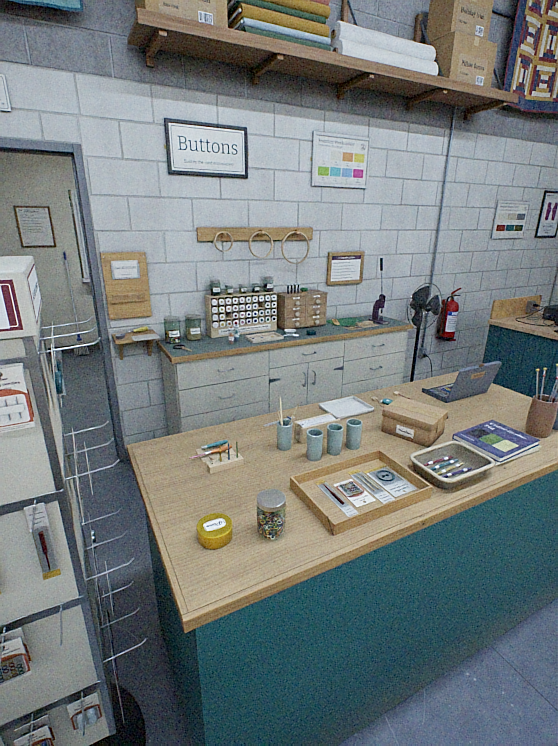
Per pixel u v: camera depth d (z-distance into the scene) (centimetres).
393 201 340.2
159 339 285.5
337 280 337.5
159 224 262.0
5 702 96.7
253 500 120.8
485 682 157.6
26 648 92.2
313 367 301.9
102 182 240.3
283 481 129.7
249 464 138.8
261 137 274.3
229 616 94.1
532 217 427.8
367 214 332.4
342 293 345.6
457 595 144.5
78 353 537.1
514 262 437.4
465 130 351.7
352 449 148.0
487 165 376.3
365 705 138.5
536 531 158.6
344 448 149.0
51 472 84.7
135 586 198.3
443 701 151.3
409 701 151.2
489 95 304.6
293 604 103.6
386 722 144.8
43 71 212.7
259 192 285.5
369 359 325.4
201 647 93.1
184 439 154.5
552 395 162.6
